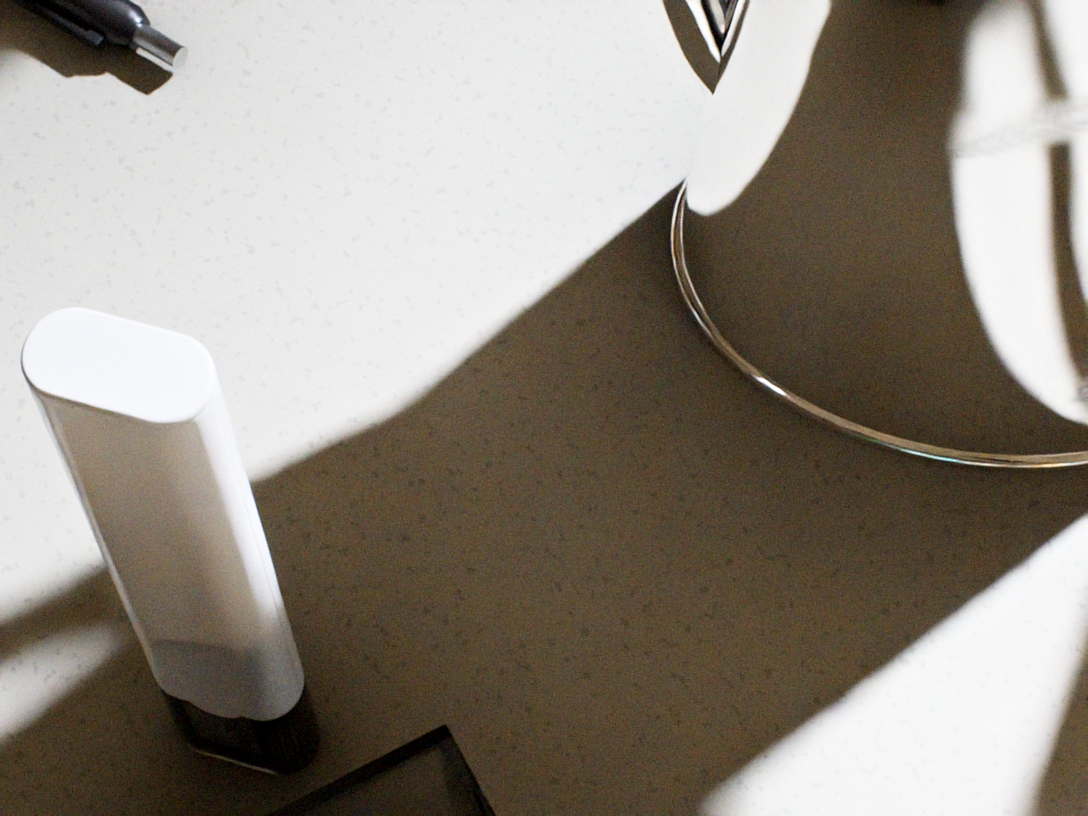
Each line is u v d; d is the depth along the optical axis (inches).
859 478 21.21
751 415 21.46
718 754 20.27
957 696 20.41
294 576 20.97
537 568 20.95
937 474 21.20
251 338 21.87
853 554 20.93
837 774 20.18
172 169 22.57
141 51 23.08
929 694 20.43
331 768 20.29
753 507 21.12
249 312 21.97
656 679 20.53
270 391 21.66
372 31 23.11
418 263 22.13
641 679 20.54
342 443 21.45
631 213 22.28
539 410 21.53
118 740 20.43
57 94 22.92
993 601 20.74
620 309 21.90
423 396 21.61
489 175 22.47
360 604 20.86
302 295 22.03
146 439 14.99
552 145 22.58
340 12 23.20
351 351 21.80
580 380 21.63
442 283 22.04
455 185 22.44
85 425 15.07
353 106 22.79
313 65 22.98
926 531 21.00
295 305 21.99
